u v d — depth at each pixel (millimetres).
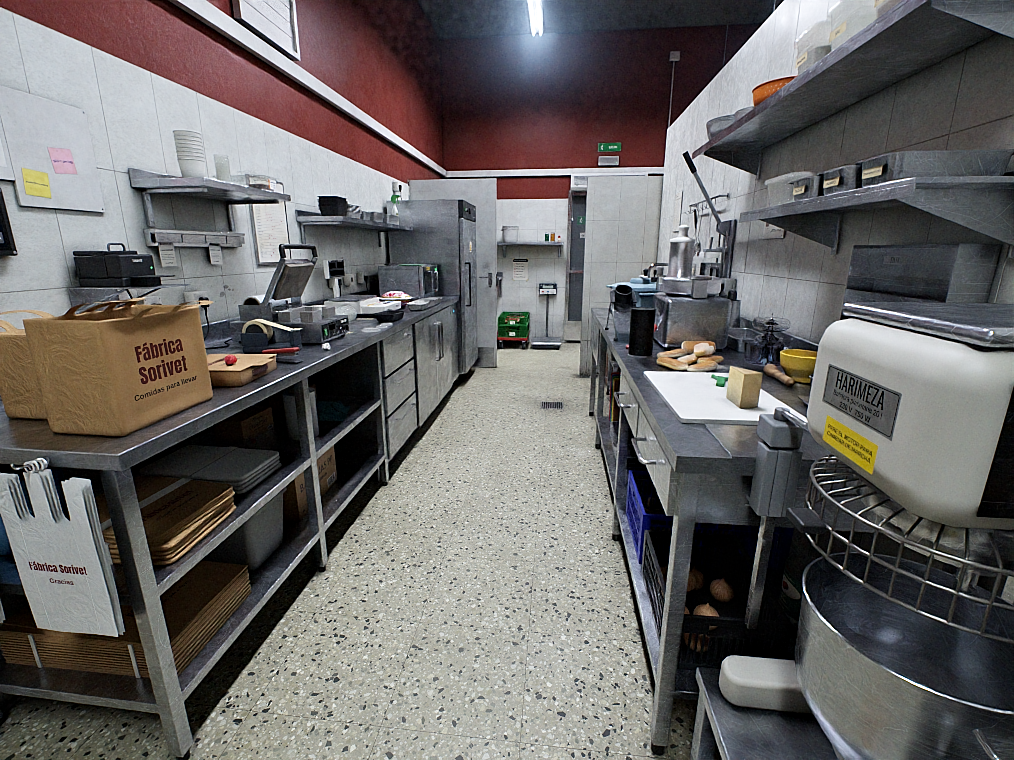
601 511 2477
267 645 1634
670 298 2064
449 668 1544
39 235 1476
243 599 1551
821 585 867
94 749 1285
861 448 631
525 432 3555
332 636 1673
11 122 1378
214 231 2240
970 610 786
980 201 975
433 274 4249
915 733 620
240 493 1575
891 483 578
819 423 734
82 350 1044
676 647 1177
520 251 6780
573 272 6742
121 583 1155
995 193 968
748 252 2445
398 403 2853
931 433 522
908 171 1001
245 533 1639
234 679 1502
